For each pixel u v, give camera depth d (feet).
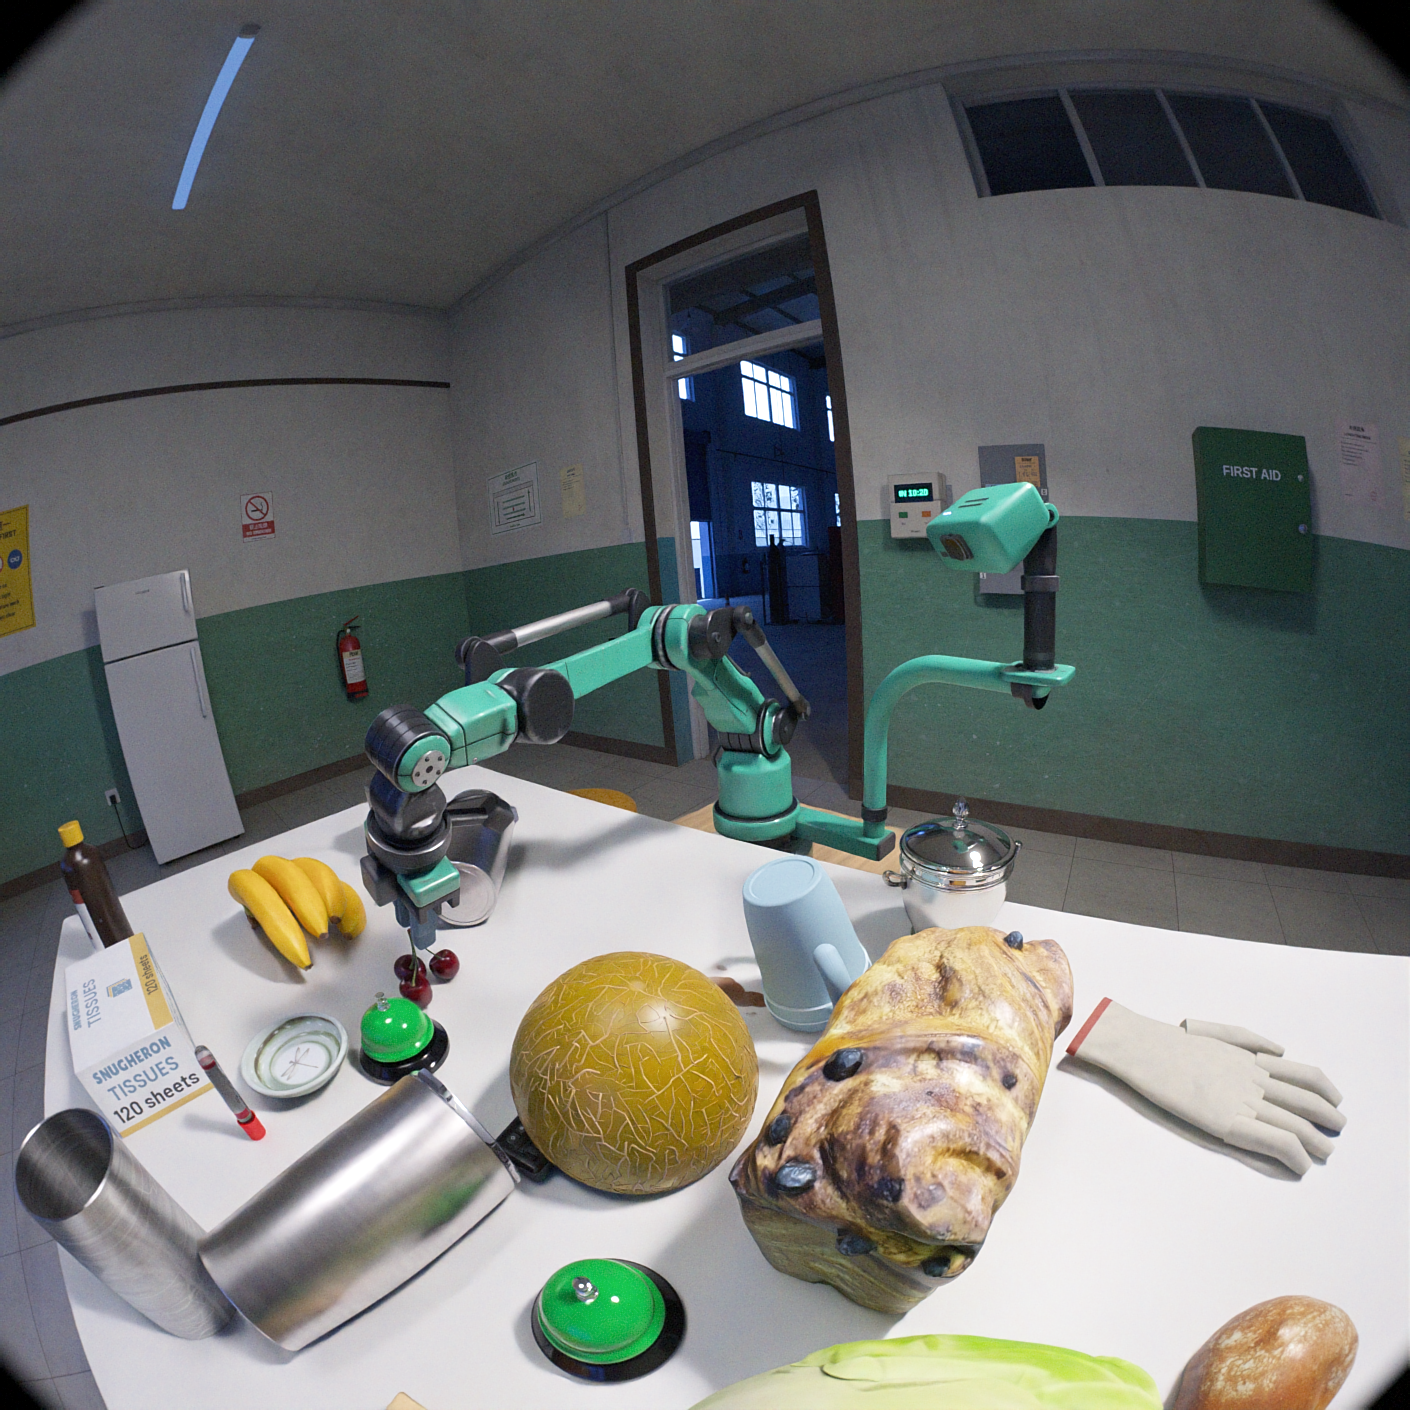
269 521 9.385
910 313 6.019
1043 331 5.139
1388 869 3.596
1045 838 6.600
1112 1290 0.466
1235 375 3.877
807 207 6.161
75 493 5.857
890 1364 0.259
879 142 5.212
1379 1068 0.529
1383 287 1.900
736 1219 0.793
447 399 12.148
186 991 1.283
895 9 3.049
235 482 8.624
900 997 0.758
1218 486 4.117
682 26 3.654
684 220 7.354
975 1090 0.575
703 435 48.707
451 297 10.788
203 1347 0.294
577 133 5.835
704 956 1.587
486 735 1.160
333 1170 0.606
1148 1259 0.490
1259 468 3.749
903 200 5.435
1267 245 2.861
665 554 9.665
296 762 10.509
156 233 4.163
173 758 7.015
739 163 6.459
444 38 3.099
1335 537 3.622
